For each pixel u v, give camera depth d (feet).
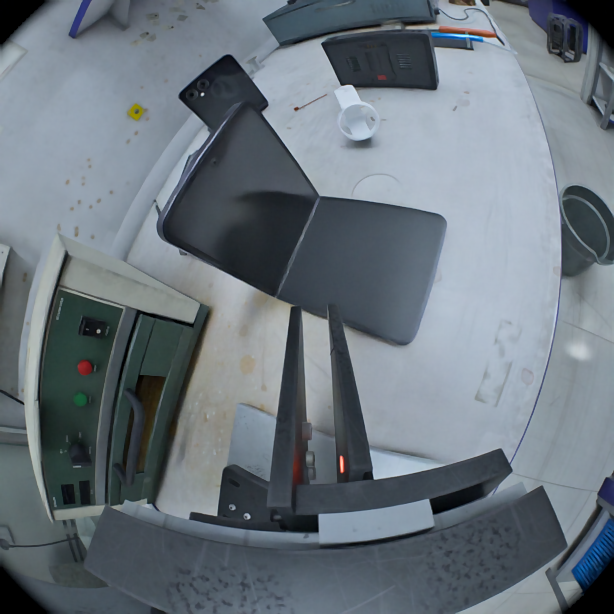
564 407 1.696
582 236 1.850
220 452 0.727
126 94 0.959
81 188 1.021
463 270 0.551
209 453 0.745
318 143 0.892
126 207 1.350
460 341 0.518
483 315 0.505
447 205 0.605
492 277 0.512
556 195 0.441
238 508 0.573
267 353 0.742
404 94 0.776
